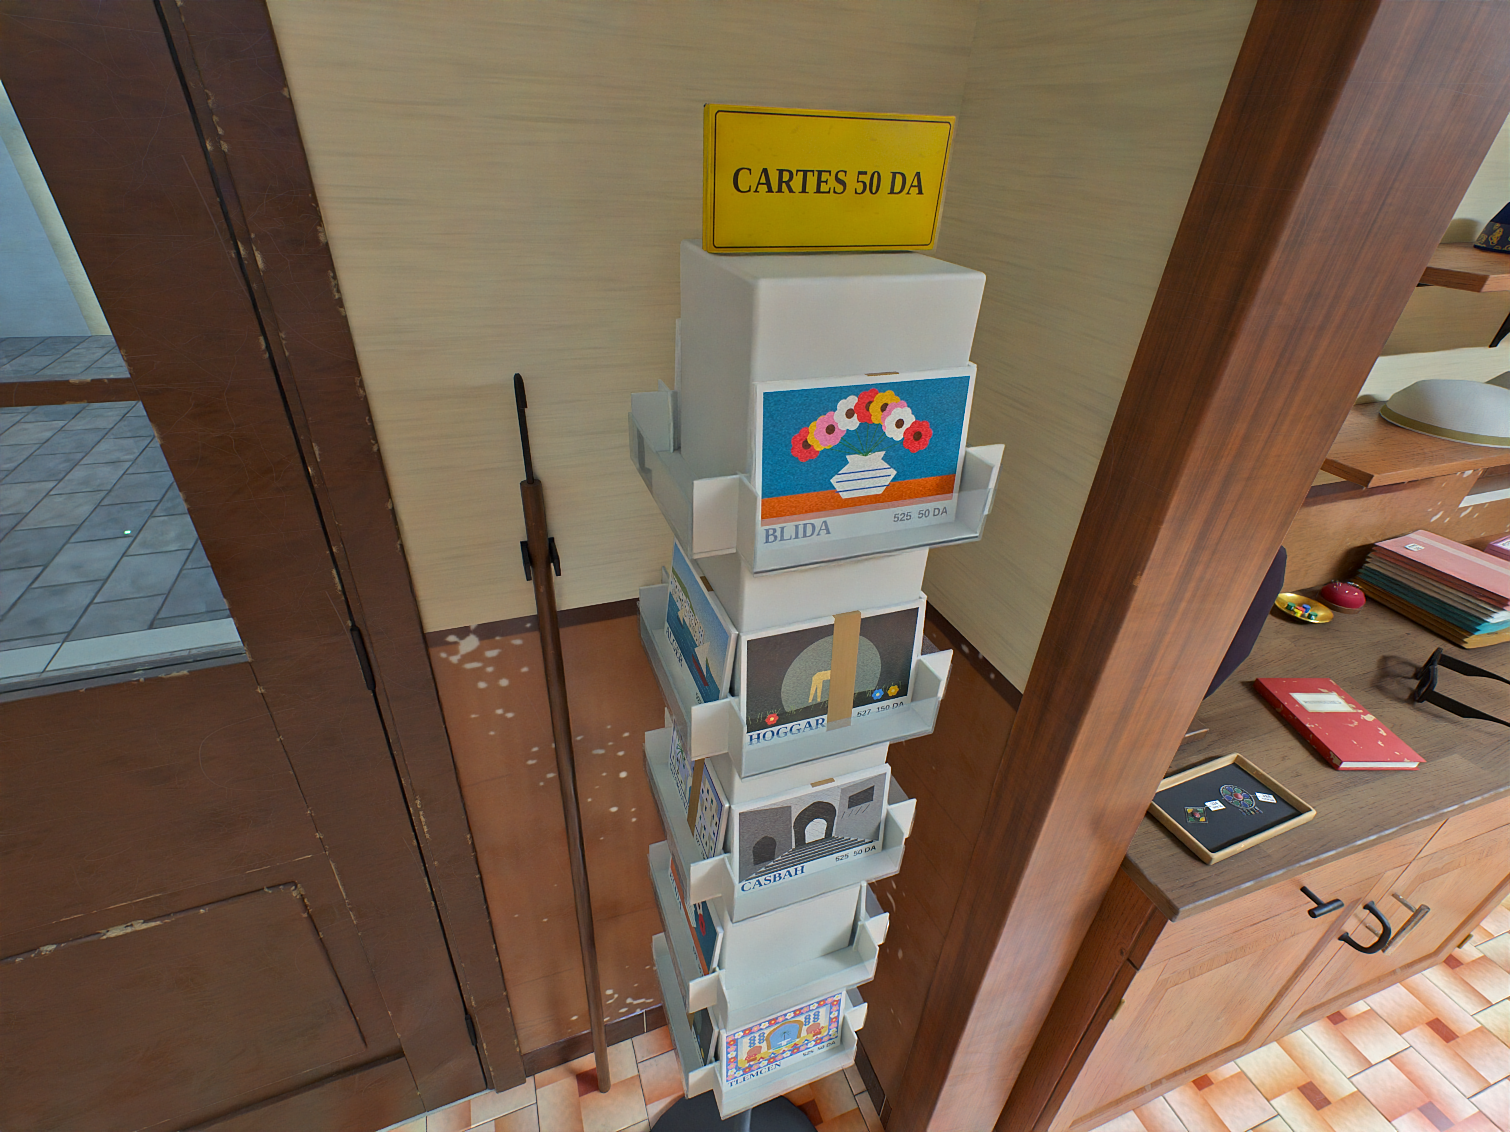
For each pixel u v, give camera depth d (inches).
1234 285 20.86
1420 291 47.38
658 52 26.27
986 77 29.42
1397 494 58.97
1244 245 20.46
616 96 26.49
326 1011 46.07
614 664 39.82
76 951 37.30
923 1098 47.73
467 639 35.76
